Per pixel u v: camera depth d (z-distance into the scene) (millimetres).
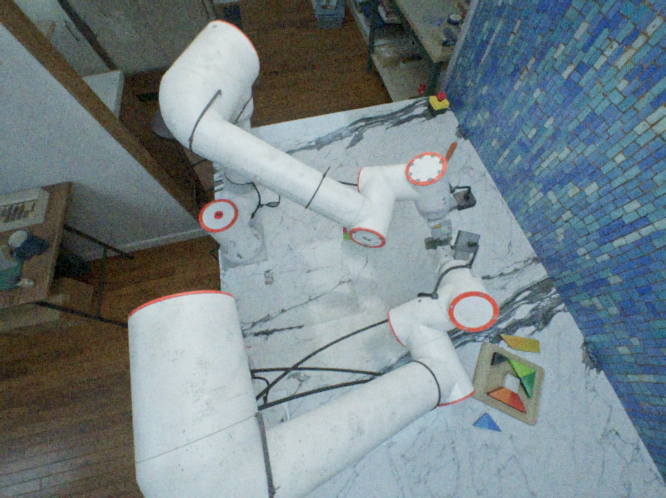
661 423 678
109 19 2003
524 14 800
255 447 262
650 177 596
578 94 706
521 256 967
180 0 1997
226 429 245
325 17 3117
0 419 1530
